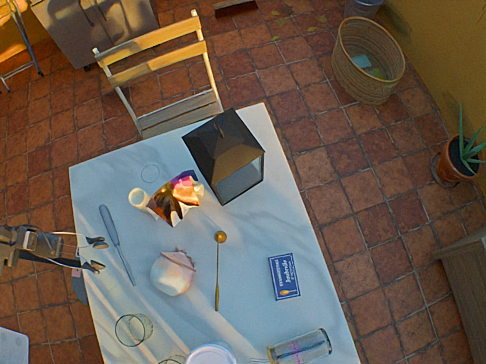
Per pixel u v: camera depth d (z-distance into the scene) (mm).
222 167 680
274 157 913
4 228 600
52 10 1387
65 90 1942
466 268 1213
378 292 1452
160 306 784
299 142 1737
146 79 1929
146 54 2001
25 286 1505
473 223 1538
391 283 1464
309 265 808
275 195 875
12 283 1511
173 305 784
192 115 1297
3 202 1683
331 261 1519
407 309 1413
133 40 996
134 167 919
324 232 1567
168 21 2101
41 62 2057
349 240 1548
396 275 1475
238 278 804
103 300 790
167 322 769
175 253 759
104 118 1844
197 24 1044
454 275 1319
